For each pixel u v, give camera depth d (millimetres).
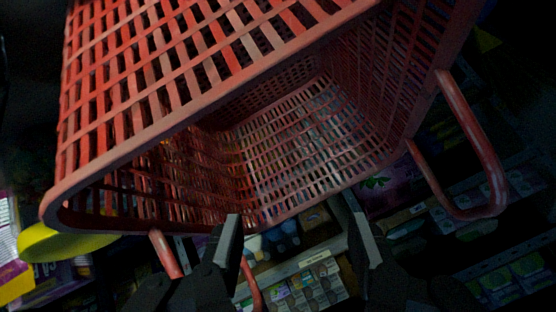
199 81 444
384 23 269
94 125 174
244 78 141
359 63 382
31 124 381
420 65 260
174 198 335
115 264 1936
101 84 187
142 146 151
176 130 152
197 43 170
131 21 202
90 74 196
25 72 317
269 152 568
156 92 167
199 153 450
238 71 152
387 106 395
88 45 207
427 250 1553
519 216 1500
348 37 360
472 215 283
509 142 1604
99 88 185
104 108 177
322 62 529
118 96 177
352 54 386
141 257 1906
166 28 339
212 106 147
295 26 150
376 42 306
